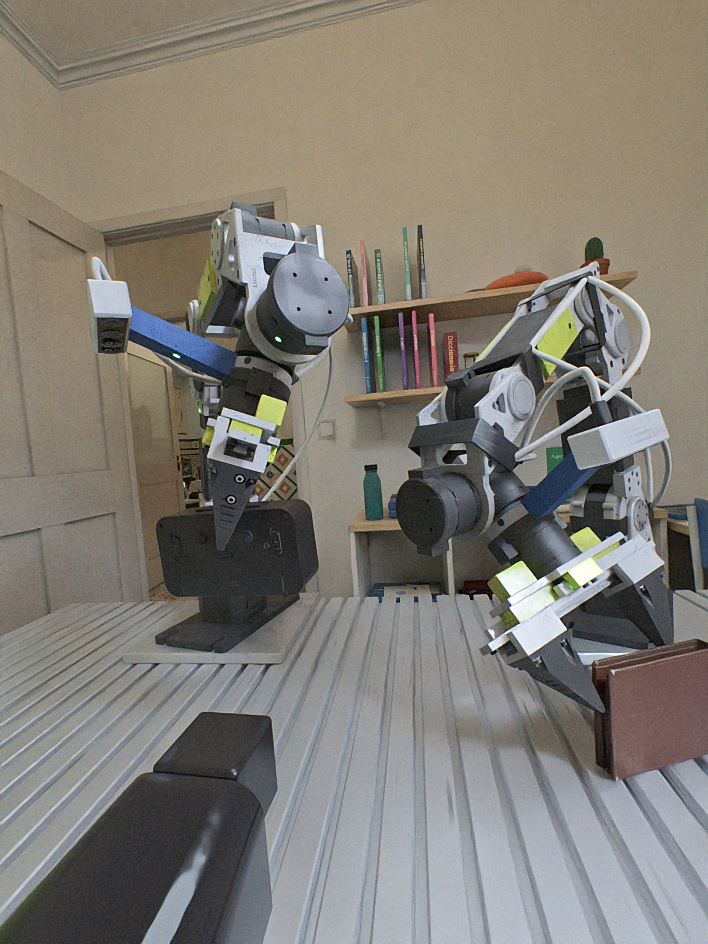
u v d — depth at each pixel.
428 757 0.365
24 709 0.490
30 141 1.655
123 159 1.790
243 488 0.300
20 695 0.520
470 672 0.515
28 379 1.436
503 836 0.287
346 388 1.706
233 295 0.401
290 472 2.908
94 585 1.670
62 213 1.617
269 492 0.715
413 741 0.388
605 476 0.536
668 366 1.515
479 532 0.371
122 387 1.922
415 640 0.611
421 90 1.584
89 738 0.426
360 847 0.287
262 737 0.068
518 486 0.392
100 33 1.644
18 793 0.360
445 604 0.707
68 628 0.729
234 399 0.356
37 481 1.444
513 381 0.370
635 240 1.505
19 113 1.615
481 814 0.305
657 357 1.519
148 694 0.513
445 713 0.424
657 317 1.510
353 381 1.699
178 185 1.760
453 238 1.602
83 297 1.708
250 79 1.682
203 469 0.590
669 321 1.505
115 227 1.805
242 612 0.631
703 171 1.457
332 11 1.600
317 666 0.558
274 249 0.344
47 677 0.560
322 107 1.645
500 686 0.461
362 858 0.279
